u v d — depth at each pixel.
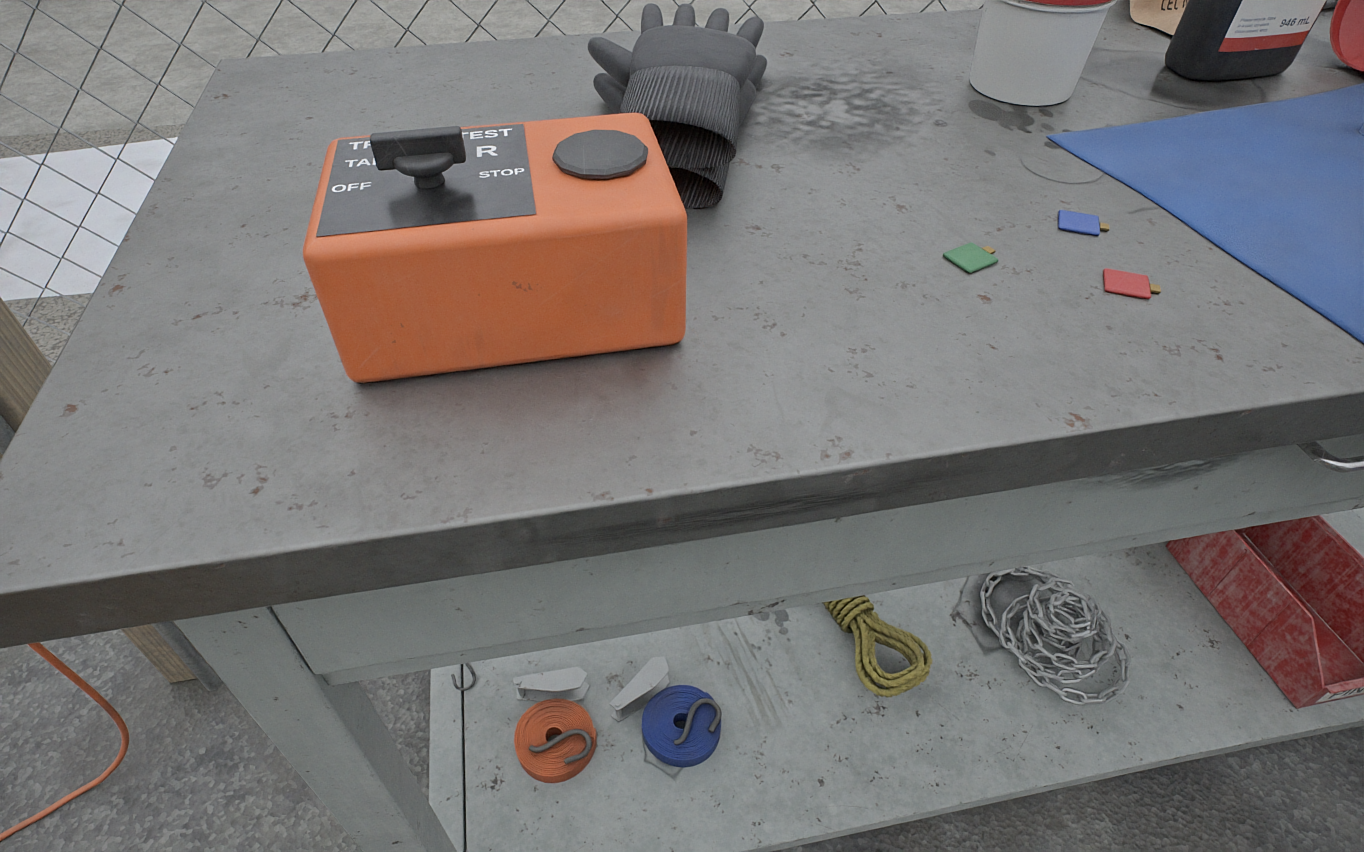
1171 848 1.090
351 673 0.528
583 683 1.081
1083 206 0.553
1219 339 0.449
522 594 0.485
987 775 0.997
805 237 0.523
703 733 1.012
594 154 0.410
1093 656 1.048
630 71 0.593
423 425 0.399
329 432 0.395
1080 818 1.117
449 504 0.363
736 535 0.485
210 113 0.658
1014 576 1.209
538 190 0.395
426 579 0.377
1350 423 0.439
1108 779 1.156
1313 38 0.781
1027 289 0.482
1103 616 1.093
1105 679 1.089
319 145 0.616
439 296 0.388
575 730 1.006
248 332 0.451
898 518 0.506
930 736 1.033
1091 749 1.020
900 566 0.547
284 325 0.456
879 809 0.968
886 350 0.441
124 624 0.358
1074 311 0.467
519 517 0.359
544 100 0.675
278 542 0.347
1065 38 0.628
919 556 0.543
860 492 0.395
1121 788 1.147
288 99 0.678
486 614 0.493
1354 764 1.174
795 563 0.519
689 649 1.123
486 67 0.727
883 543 0.523
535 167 0.412
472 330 0.405
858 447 0.389
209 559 0.341
